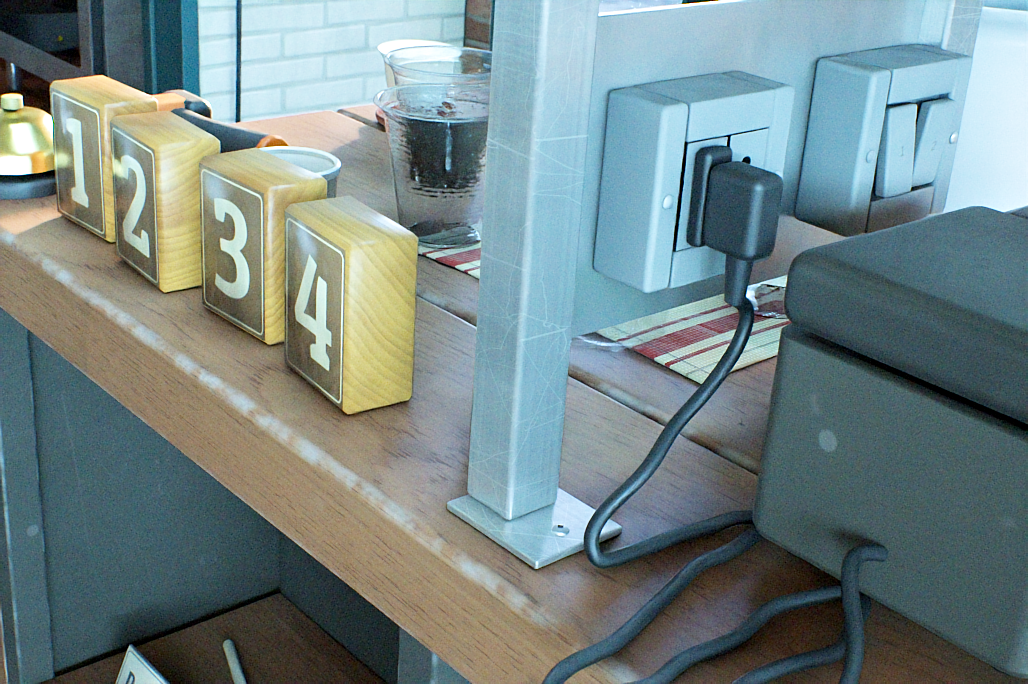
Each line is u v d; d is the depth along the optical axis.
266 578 1.340
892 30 0.705
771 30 0.644
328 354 0.711
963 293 0.533
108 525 1.203
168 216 0.821
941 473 0.532
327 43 3.627
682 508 0.648
